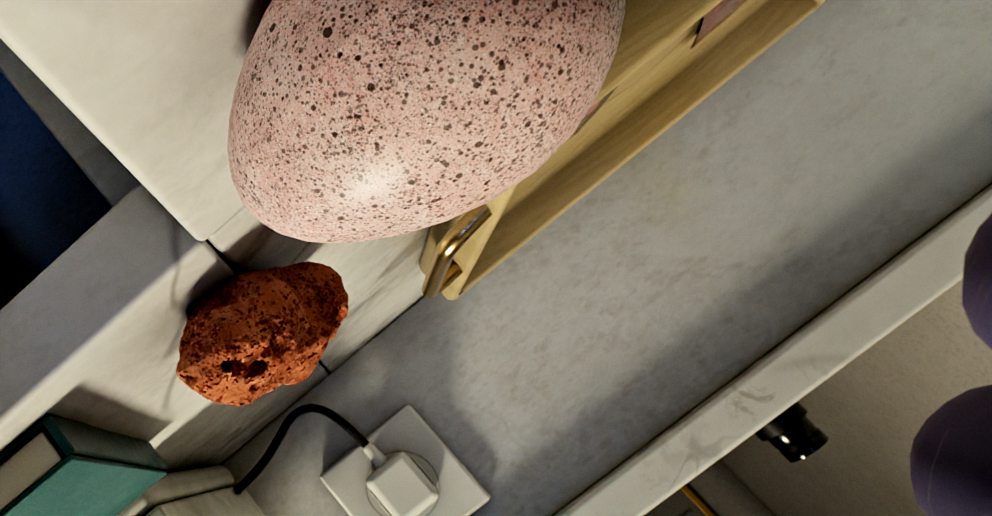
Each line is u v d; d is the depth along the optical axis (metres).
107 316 0.269
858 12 0.576
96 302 0.271
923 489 0.065
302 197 0.162
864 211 0.561
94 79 0.158
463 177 0.150
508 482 0.605
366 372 0.645
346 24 0.144
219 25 0.170
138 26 0.154
